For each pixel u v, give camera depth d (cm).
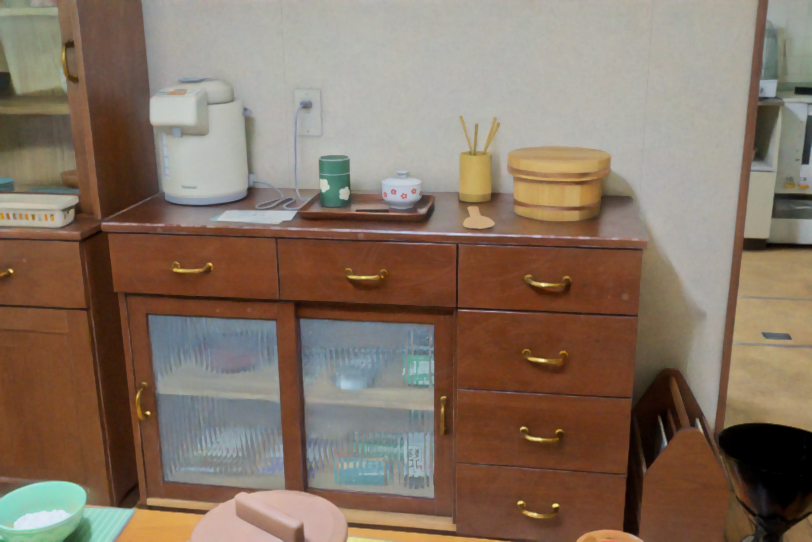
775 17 484.1
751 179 458.5
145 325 210.0
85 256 204.7
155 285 203.8
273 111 232.1
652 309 230.7
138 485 238.6
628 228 189.6
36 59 235.8
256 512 56.6
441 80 222.6
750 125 212.9
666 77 213.6
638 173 221.3
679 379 229.1
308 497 60.5
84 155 210.1
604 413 194.8
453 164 228.3
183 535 101.9
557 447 199.0
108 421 218.5
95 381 211.8
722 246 223.1
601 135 220.1
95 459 218.1
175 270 197.2
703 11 208.0
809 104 453.5
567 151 205.1
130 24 222.3
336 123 230.2
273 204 213.8
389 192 205.6
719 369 232.4
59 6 200.6
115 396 221.7
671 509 202.9
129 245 201.9
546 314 190.4
